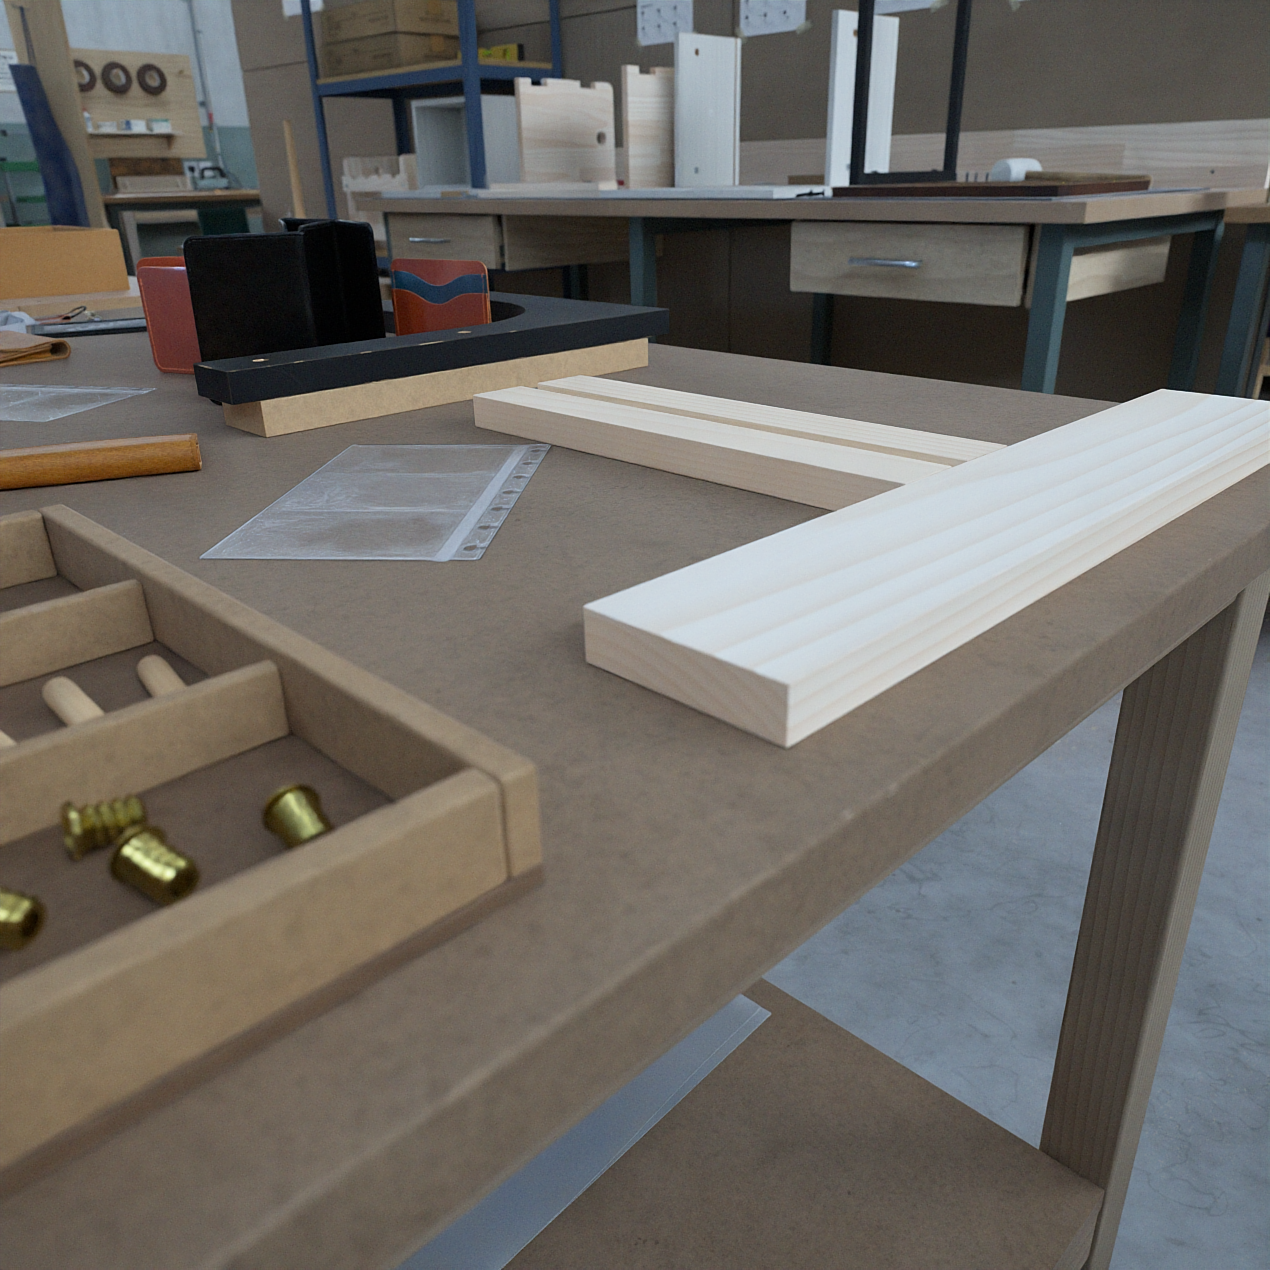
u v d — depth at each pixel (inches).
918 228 68.56
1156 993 25.24
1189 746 22.61
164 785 9.37
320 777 9.44
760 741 10.28
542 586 14.27
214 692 9.47
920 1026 44.74
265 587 14.44
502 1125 6.81
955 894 52.81
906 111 98.51
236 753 9.80
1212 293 85.00
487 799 7.56
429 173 133.94
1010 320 97.44
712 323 122.67
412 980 7.31
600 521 16.89
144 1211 5.71
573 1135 29.39
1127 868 24.53
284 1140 6.11
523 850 7.97
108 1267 5.42
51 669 11.54
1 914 7.27
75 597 11.59
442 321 30.66
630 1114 30.01
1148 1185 37.60
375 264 30.81
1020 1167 28.43
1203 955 48.42
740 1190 27.95
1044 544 13.31
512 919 7.89
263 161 182.90
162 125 269.99
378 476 19.71
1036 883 53.50
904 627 11.12
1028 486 15.73
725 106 92.77
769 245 113.81
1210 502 17.20
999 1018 45.08
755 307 117.60
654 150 91.25
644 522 16.80
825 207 71.60
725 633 10.94
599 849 8.69
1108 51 85.10
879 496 15.40
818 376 28.37
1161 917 24.29
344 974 7.10
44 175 173.53
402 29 127.18
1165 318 88.03
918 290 69.86
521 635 12.76
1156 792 23.46
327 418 23.71
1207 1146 39.04
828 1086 31.06
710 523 16.69
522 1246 26.40
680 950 7.74
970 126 94.72
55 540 14.03
